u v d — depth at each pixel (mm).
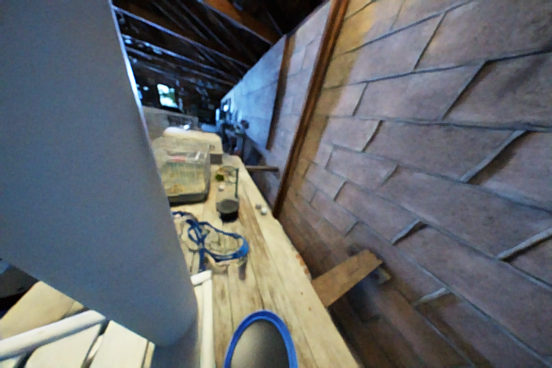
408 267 575
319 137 1032
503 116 371
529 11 331
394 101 599
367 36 689
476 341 422
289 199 1488
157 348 108
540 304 333
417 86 528
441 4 462
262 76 1981
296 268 489
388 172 631
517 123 351
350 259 627
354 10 745
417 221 539
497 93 377
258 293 392
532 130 336
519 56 346
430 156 505
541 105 325
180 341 114
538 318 336
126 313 60
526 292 349
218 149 1167
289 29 1522
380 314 682
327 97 946
